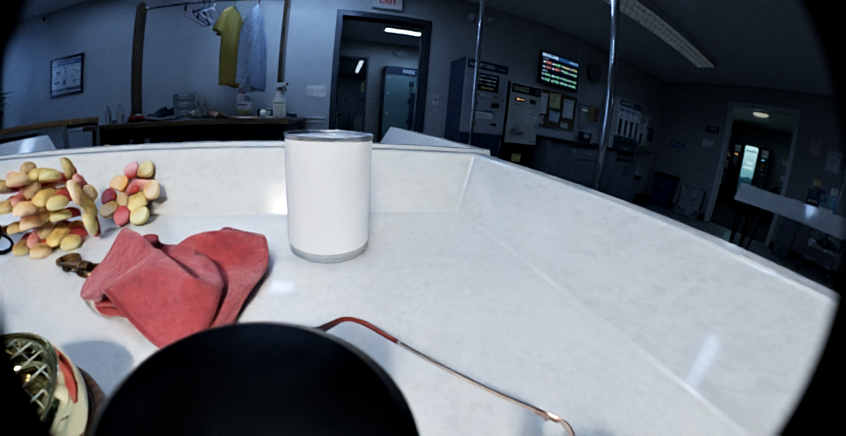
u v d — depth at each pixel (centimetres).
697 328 11.5
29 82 145.9
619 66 365.6
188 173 30.2
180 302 12.7
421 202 39.8
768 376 6.4
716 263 12.1
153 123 149.1
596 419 9.9
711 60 226.8
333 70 269.5
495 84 274.0
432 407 11.4
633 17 208.9
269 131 181.6
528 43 316.3
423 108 306.4
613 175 368.8
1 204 9.9
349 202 23.1
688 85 361.5
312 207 22.1
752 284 9.5
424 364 14.1
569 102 354.8
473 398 11.9
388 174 39.1
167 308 12.3
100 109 199.9
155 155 28.8
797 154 185.7
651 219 17.6
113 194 23.9
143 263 12.8
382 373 5.3
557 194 27.1
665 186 404.6
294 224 23.2
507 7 282.9
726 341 9.5
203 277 15.2
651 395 10.5
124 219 23.1
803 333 5.6
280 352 5.2
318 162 21.1
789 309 6.9
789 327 6.5
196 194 30.1
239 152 33.0
